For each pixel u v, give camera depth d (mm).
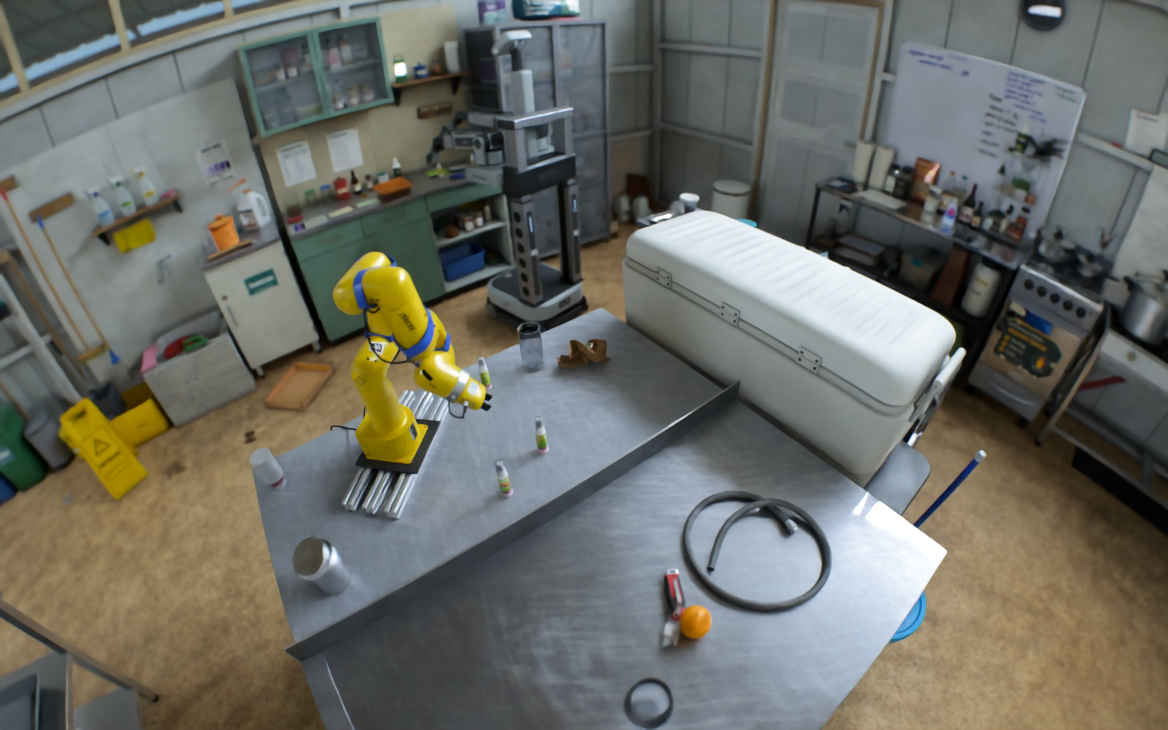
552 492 1091
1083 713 1088
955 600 1594
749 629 820
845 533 964
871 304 1129
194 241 2498
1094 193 1815
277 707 1344
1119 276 1817
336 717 680
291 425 2513
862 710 1331
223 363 2535
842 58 2757
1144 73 1311
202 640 1498
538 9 2770
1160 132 1364
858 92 2795
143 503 2016
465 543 986
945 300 2473
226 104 2226
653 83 4166
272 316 2679
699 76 3780
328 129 2729
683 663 778
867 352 990
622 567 939
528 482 1114
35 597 1450
